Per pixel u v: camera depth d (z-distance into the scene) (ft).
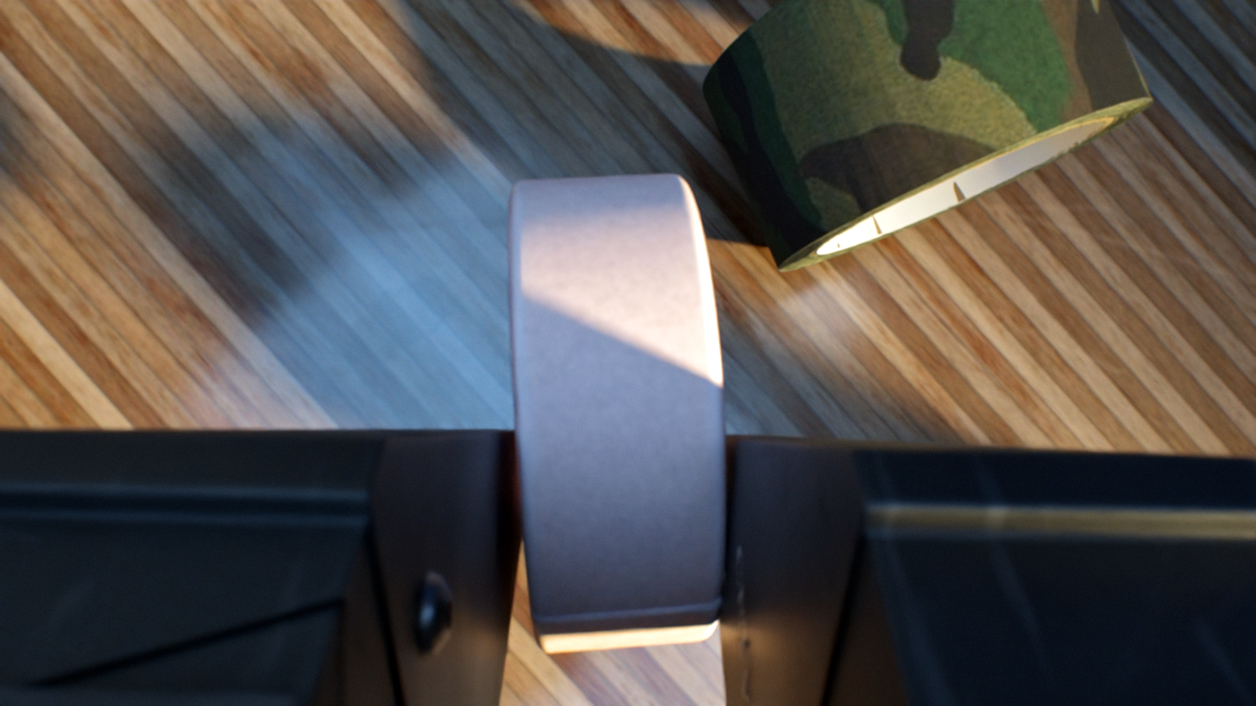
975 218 1.048
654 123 1.022
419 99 0.999
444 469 0.258
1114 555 0.183
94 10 0.974
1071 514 0.184
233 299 0.963
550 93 1.013
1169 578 0.179
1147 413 1.048
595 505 0.388
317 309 0.970
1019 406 1.034
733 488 0.391
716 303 1.011
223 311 0.961
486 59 1.010
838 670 0.206
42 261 0.948
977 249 1.045
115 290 0.952
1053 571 0.179
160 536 0.179
